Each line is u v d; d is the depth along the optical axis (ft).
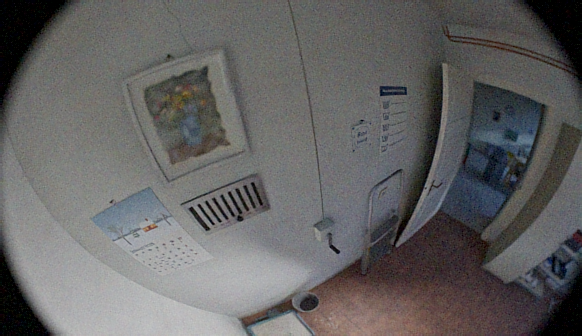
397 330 2.554
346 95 1.833
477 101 8.195
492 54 1.395
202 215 1.587
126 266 1.229
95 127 0.666
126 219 1.114
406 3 1.312
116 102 0.711
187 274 1.846
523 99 3.526
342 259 4.470
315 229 2.664
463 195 6.717
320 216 2.680
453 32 1.998
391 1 1.210
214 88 1.123
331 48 1.412
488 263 2.739
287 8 0.936
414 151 3.650
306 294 4.050
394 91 2.239
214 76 1.066
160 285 1.648
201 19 0.699
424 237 5.481
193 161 1.324
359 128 2.164
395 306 3.398
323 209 2.627
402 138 2.982
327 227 2.597
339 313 3.695
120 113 0.778
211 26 0.789
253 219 2.005
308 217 2.530
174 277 1.740
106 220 0.963
